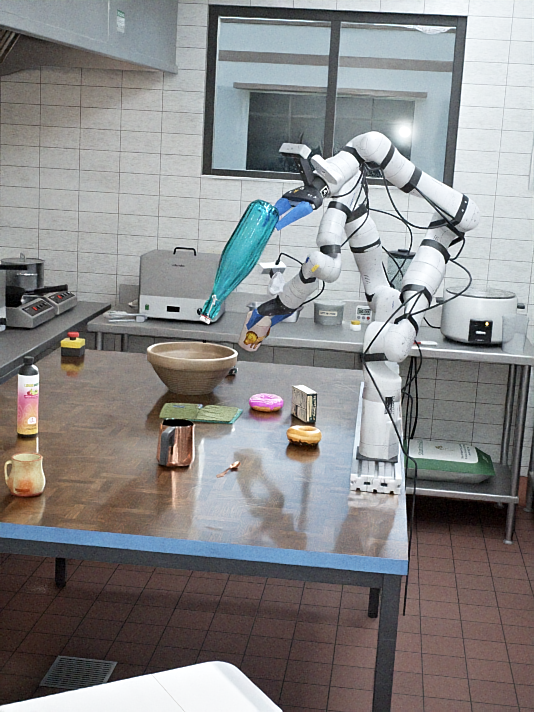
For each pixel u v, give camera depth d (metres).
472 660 3.748
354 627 3.948
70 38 3.469
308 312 5.299
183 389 3.391
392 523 2.379
